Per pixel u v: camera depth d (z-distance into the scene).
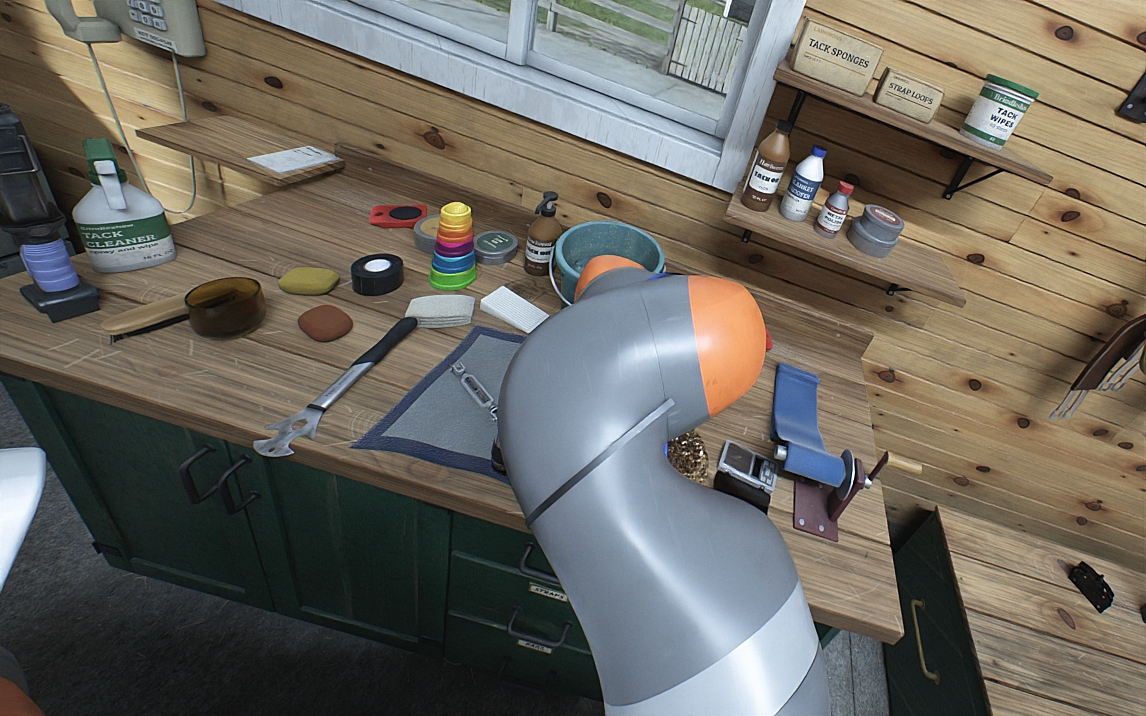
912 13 0.874
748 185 0.911
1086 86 0.901
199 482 0.764
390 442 0.648
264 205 0.950
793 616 0.254
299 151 1.066
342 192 1.068
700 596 0.237
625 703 0.221
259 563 0.855
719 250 1.144
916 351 1.223
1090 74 0.891
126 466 0.764
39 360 0.589
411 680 0.985
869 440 0.972
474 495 0.628
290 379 0.675
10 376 0.670
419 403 0.709
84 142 0.654
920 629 1.215
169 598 0.966
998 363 1.214
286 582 0.879
